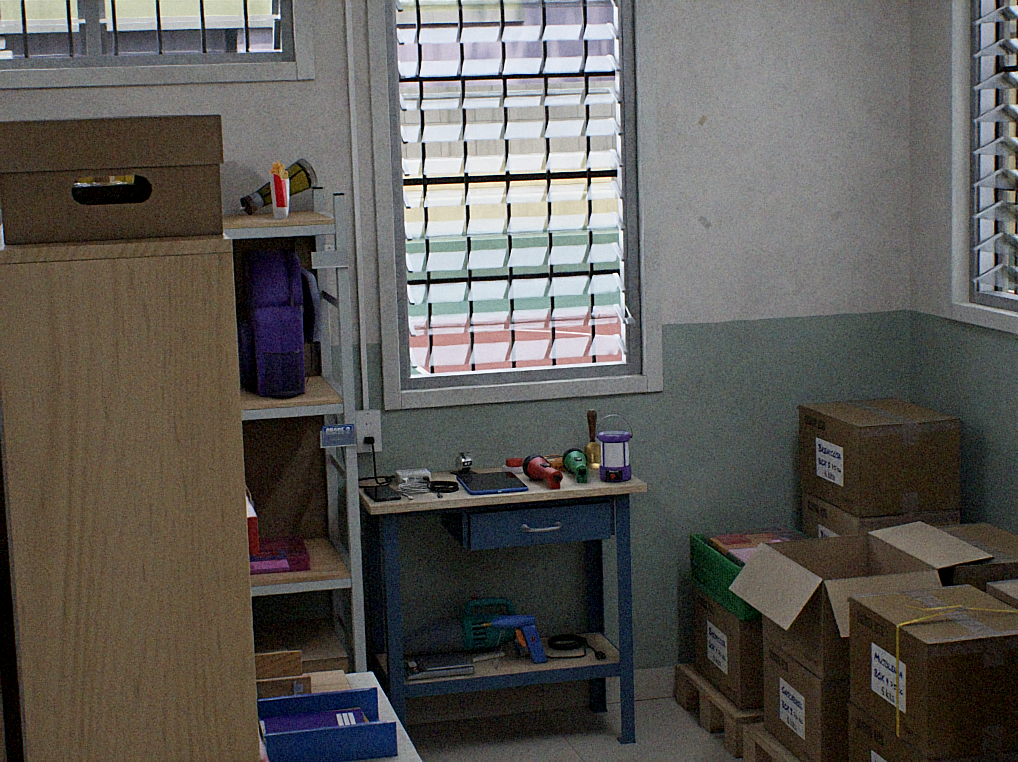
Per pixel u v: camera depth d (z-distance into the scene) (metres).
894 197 5.680
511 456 5.515
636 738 5.373
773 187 5.587
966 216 5.417
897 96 5.638
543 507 5.175
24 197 1.973
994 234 5.445
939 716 4.056
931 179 5.540
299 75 5.211
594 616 5.606
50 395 1.945
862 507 5.220
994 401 5.248
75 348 1.944
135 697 2.009
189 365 1.974
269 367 4.894
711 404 5.636
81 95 5.096
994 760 4.106
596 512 5.204
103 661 1.996
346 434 4.898
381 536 5.125
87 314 1.942
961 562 4.670
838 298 5.683
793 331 5.664
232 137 5.204
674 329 5.577
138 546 1.987
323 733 3.119
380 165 5.297
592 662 5.307
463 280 5.553
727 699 5.318
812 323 5.675
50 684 1.986
